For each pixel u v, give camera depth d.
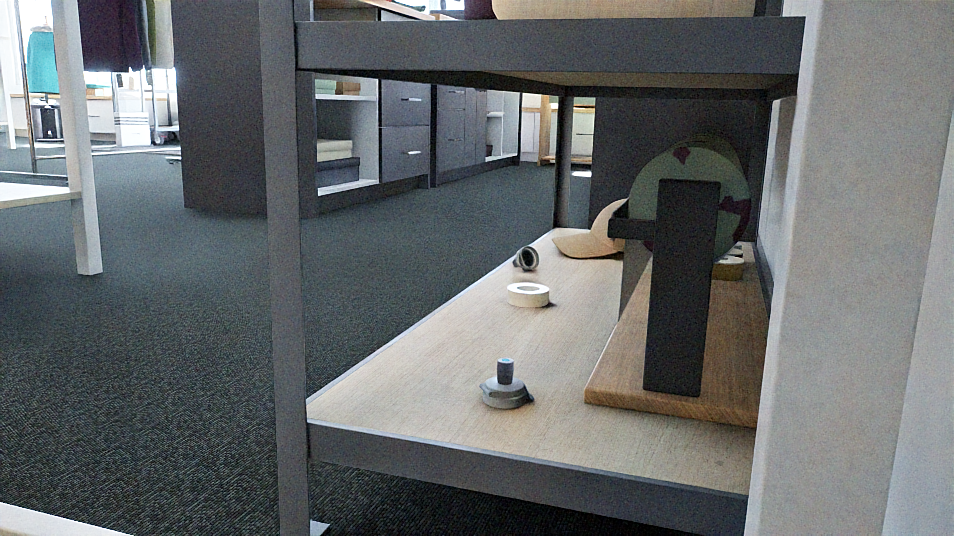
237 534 0.764
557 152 1.867
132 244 2.249
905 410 0.457
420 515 0.809
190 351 1.313
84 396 1.104
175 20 2.856
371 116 3.319
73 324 1.449
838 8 0.257
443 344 0.958
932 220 0.262
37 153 5.600
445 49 0.594
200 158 2.952
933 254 0.431
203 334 1.409
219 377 1.194
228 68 2.826
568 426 0.721
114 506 0.810
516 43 0.575
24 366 1.219
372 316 1.558
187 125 2.939
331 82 2.950
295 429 0.718
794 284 0.281
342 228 2.634
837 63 0.261
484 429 0.709
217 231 2.508
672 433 0.712
